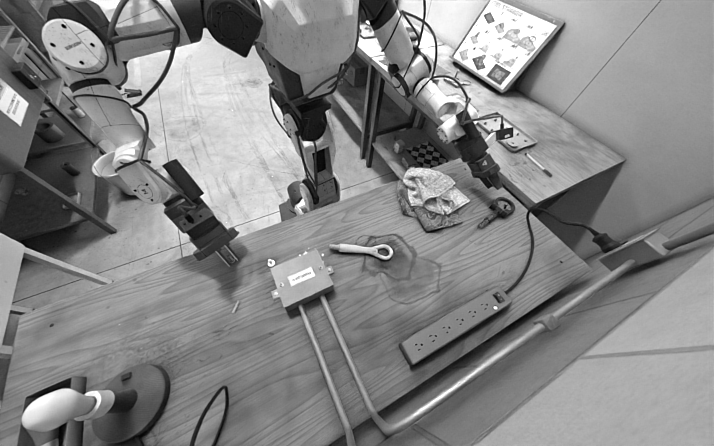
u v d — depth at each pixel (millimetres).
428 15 1705
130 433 462
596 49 1029
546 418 225
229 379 535
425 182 831
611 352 271
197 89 2775
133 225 1758
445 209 810
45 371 526
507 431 239
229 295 636
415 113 2115
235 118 2514
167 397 507
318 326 605
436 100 800
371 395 532
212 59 3182
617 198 1142
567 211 1355
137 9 444
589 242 1313
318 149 987
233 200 1929
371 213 807
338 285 665
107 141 2228
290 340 584
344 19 603
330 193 1196
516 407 272
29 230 1475
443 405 406
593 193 1218
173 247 1682
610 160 1056
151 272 659
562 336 403
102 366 537
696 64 829
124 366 539
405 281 681
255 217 1850
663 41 872
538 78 1253
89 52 418
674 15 833
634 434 159
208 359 554
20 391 506
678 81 874
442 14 1607
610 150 1095
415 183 834
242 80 2932
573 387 248
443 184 857
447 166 952
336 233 757
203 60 3155
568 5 1057
